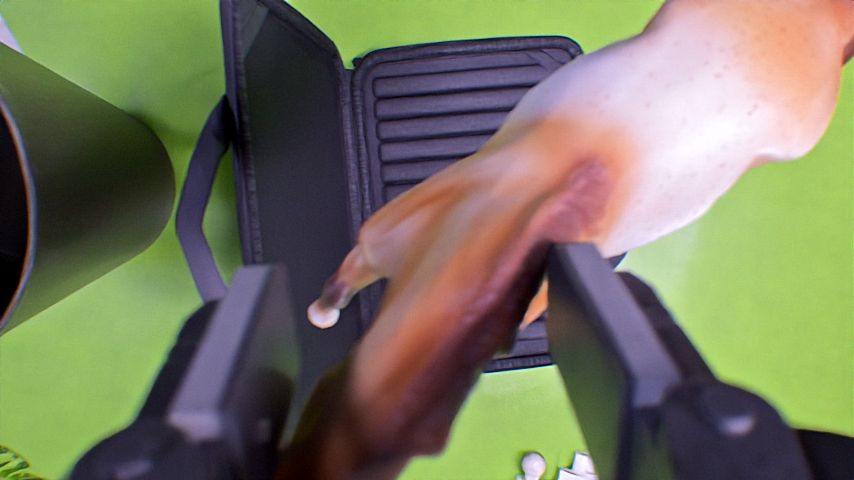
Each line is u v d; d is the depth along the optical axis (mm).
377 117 644
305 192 521
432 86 640
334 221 590
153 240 634
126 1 645
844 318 680
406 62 645
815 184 673
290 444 97
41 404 658
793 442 60
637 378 71
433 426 86
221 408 70
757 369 679
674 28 140
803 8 145
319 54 585
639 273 672
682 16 141
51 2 643
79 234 423
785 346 679
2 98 356
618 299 85
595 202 121
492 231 109
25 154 357
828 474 63
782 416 63
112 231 485
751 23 137
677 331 85
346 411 87
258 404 82
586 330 85
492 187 122
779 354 679
